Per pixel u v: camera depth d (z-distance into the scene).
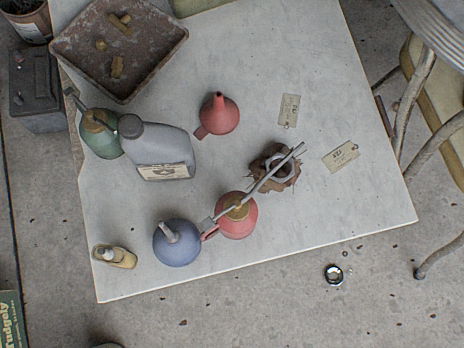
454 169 0.903
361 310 1.235
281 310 1.233
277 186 0.828
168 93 0.913
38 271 1.254
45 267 1.258
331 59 0.937
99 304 1.232
